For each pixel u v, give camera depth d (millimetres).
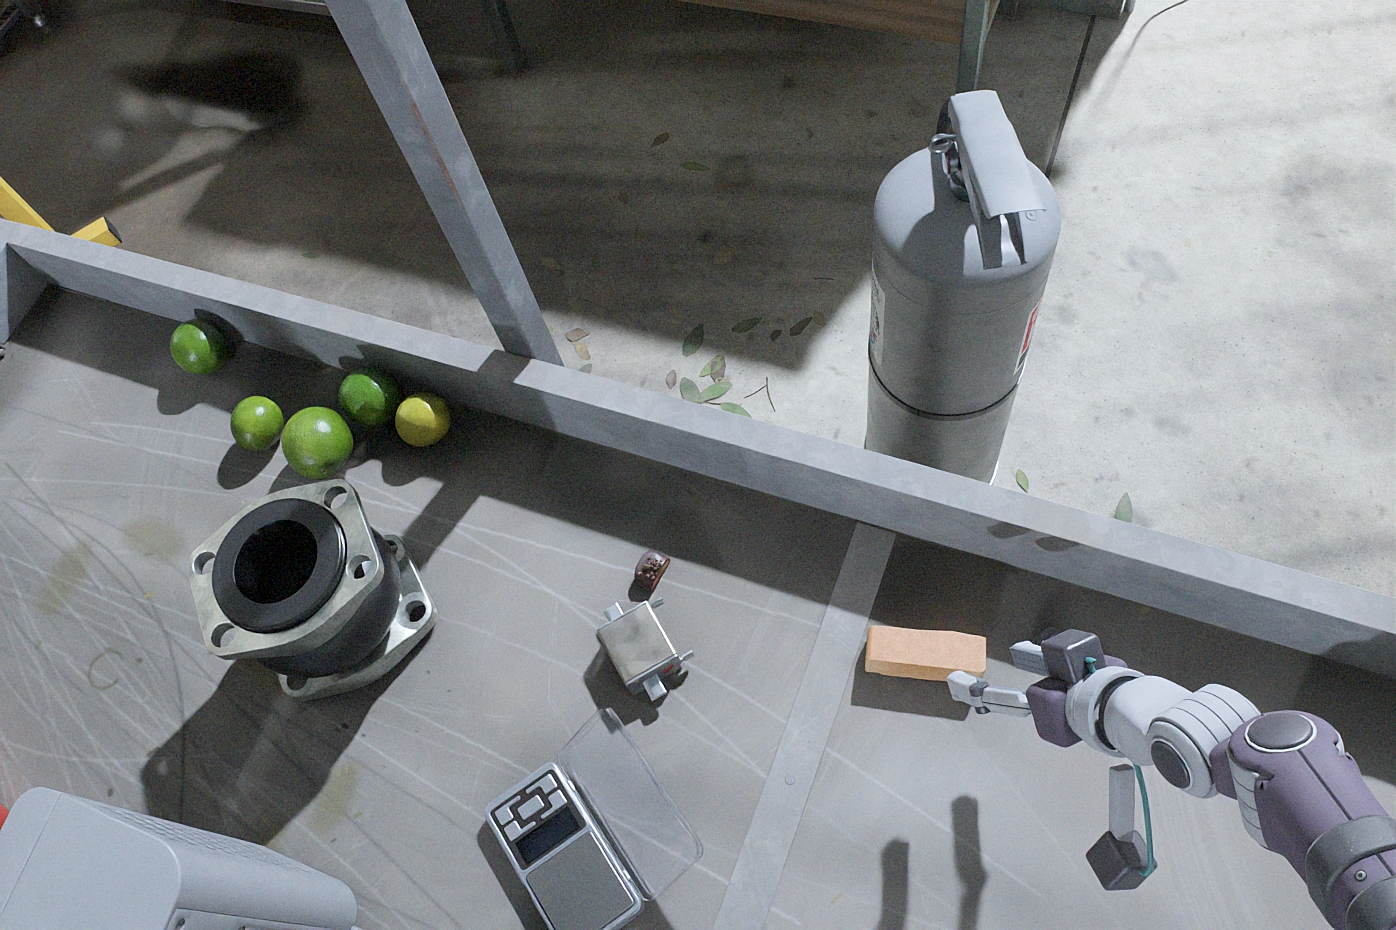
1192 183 1766
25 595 879
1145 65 1905
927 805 699
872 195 1850
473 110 2100
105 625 854
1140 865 512
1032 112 1889
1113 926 648
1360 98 1802
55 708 825
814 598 777
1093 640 535
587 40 2148
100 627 854
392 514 863
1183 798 676
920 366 1176
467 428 890
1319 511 1471
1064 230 1758
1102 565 710
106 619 857
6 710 831
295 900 631
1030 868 671
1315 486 1489
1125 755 496
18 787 798
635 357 1762
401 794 754
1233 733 419
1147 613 736
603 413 806
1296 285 1646
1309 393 1557
